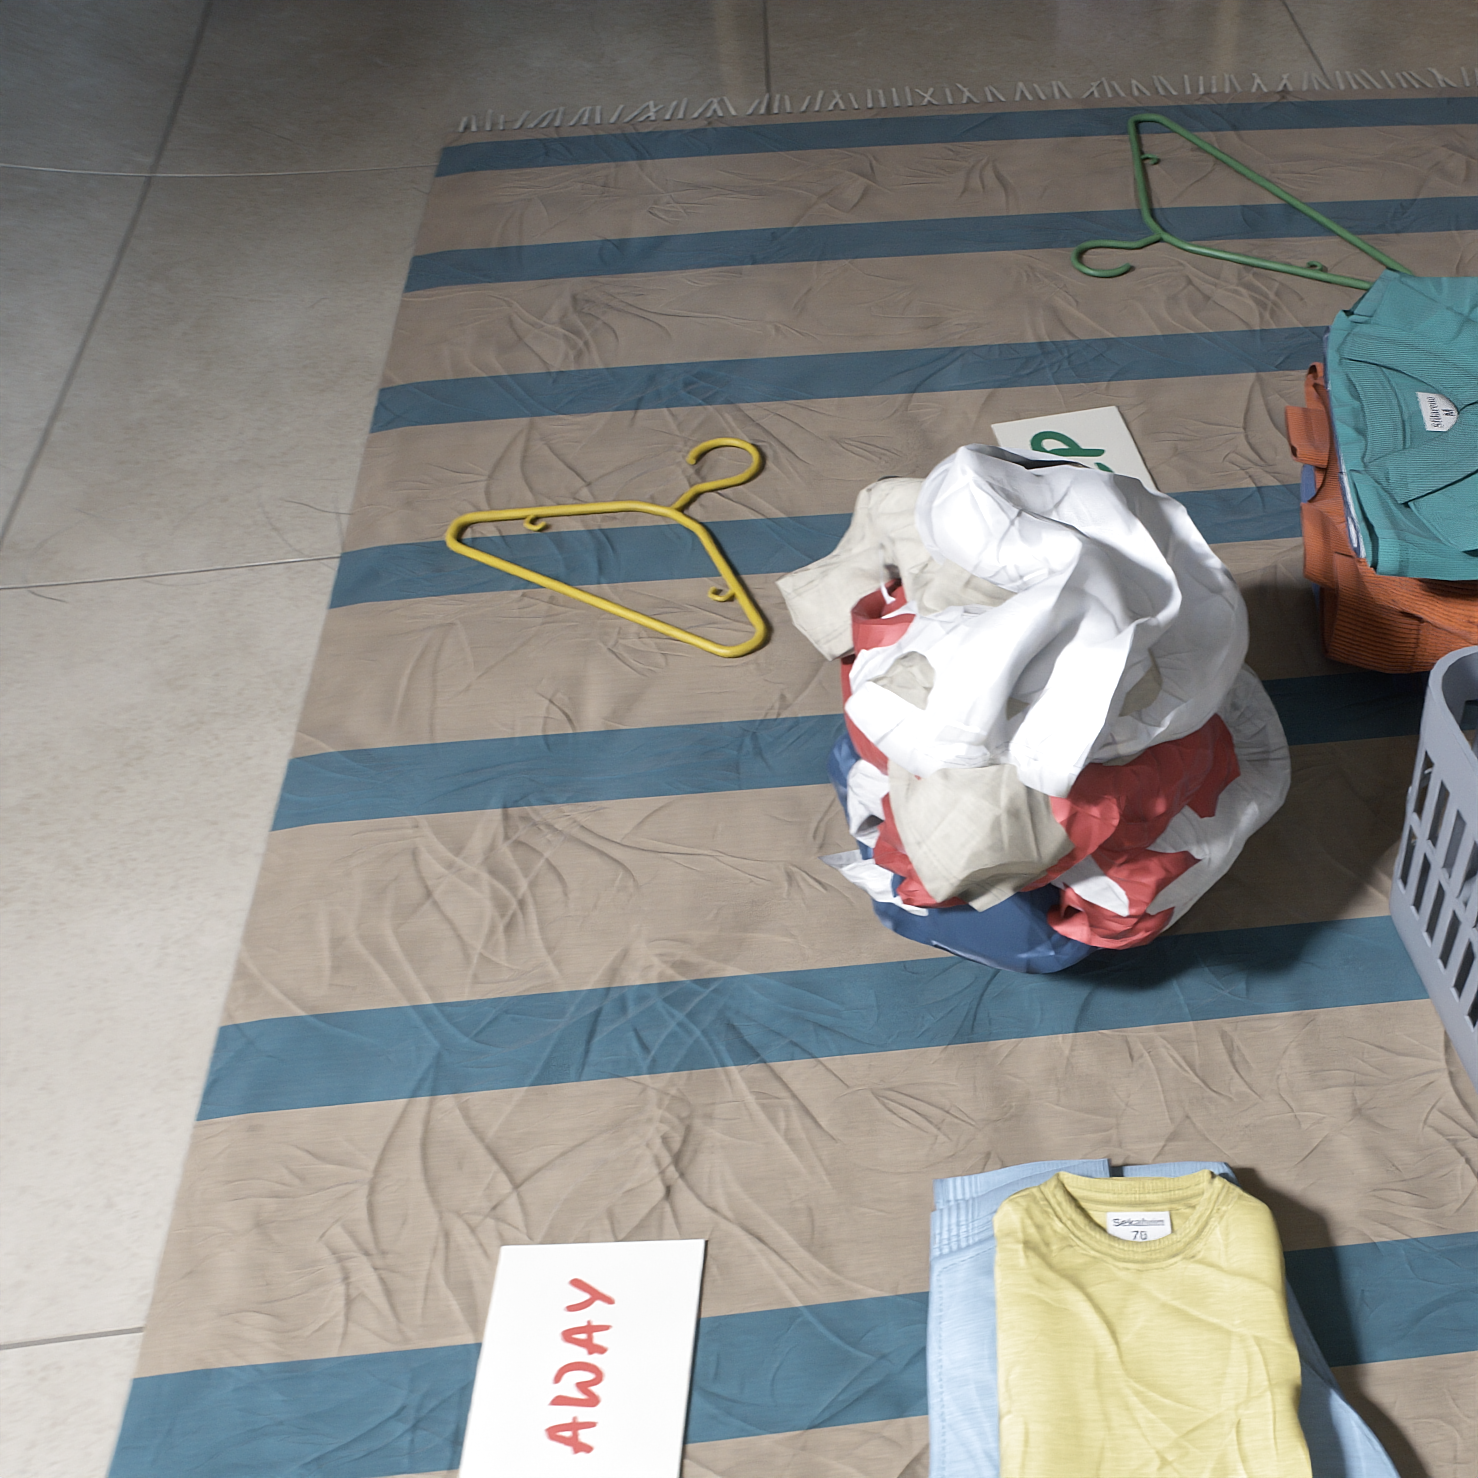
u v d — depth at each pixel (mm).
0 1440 670
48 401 1134
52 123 1371
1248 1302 667
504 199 1313
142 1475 658
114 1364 691
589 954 828
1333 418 952
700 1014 806
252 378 1156
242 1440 666
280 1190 740
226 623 990
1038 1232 690
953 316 1206
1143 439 1115
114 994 813
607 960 826
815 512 1058
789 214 1297
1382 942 842
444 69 1472
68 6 1491
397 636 977
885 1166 753
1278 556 1039
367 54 1487
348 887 853
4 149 1338
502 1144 758
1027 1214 695
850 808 775
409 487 1068
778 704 945
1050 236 1281
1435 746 710
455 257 1253
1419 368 925
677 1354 692
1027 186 1332
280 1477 657
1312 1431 656
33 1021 802
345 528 1048
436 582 1008
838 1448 670
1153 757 700
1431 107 1440
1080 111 1420
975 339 1187
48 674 960
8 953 828
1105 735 655
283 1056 786
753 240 1271
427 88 1448
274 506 1062
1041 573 655
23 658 968
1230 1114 774
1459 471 859
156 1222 734
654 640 978
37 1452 666
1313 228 1298
